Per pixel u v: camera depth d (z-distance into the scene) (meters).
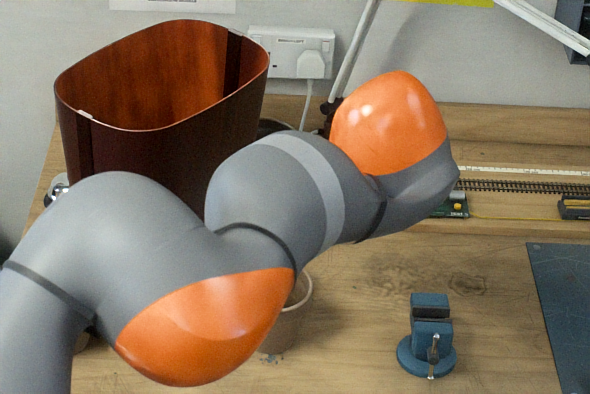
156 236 1.150
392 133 1.426
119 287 1.136
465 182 2.126
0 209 2.353
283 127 2.103
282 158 1.301
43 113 2.252
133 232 1.149
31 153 2.293
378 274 1.939
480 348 1.812
